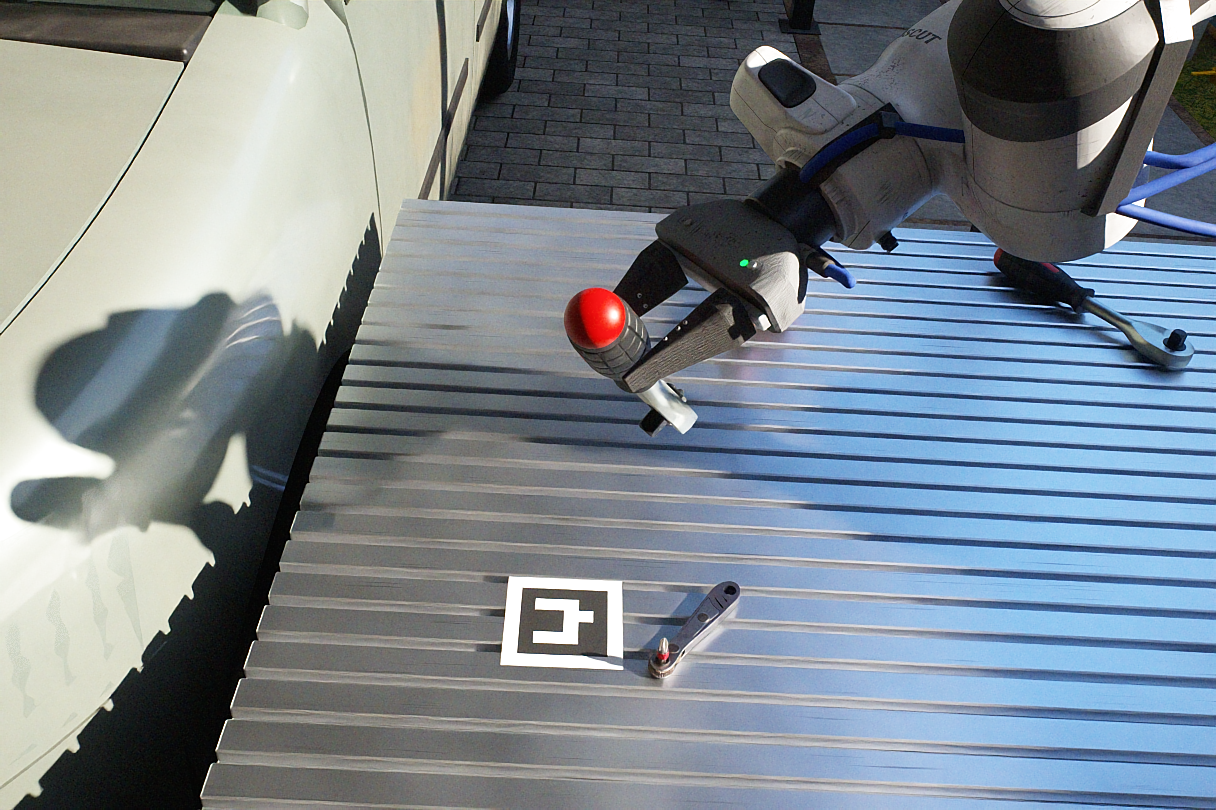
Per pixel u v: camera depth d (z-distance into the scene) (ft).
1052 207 2.015
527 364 3.823
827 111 2.166
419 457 3.426
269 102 3.723
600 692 2.792
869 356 3.980
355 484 3.338
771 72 2.190
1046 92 1.794
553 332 3.996
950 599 3.085
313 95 3.975
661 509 3.293
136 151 3.358
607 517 3.253
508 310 4.085
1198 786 2.648
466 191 9.808
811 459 3.513
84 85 3.530
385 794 2.508
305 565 3.044
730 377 3.832
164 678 3.144
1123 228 2.098
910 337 4.128
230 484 3.304
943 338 4.128
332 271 4.131
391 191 5.141
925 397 3.806
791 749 2.664
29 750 2.769
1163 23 1.766
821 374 3.877
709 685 2.798
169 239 3.163
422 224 4.545
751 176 10.364
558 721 2.688
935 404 3.778
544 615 2.946
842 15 14.049
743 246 2.178
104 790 3.037
